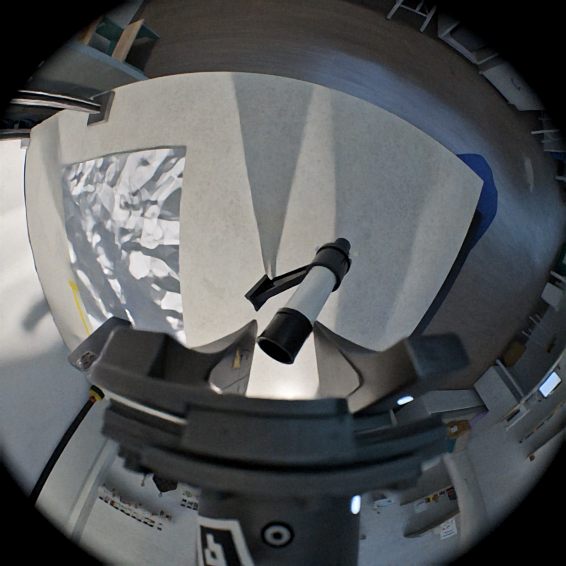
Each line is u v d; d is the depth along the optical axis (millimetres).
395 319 292
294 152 196
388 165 188
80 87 252
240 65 587
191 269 282
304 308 149
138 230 256
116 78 317
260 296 244
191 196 229
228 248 261
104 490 581
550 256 698
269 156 201
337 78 597
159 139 189
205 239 257
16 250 234
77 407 541
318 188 214
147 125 177
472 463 1185
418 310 280
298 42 486
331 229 237
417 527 638
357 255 190
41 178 194
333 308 292
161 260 278
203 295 302
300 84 150
